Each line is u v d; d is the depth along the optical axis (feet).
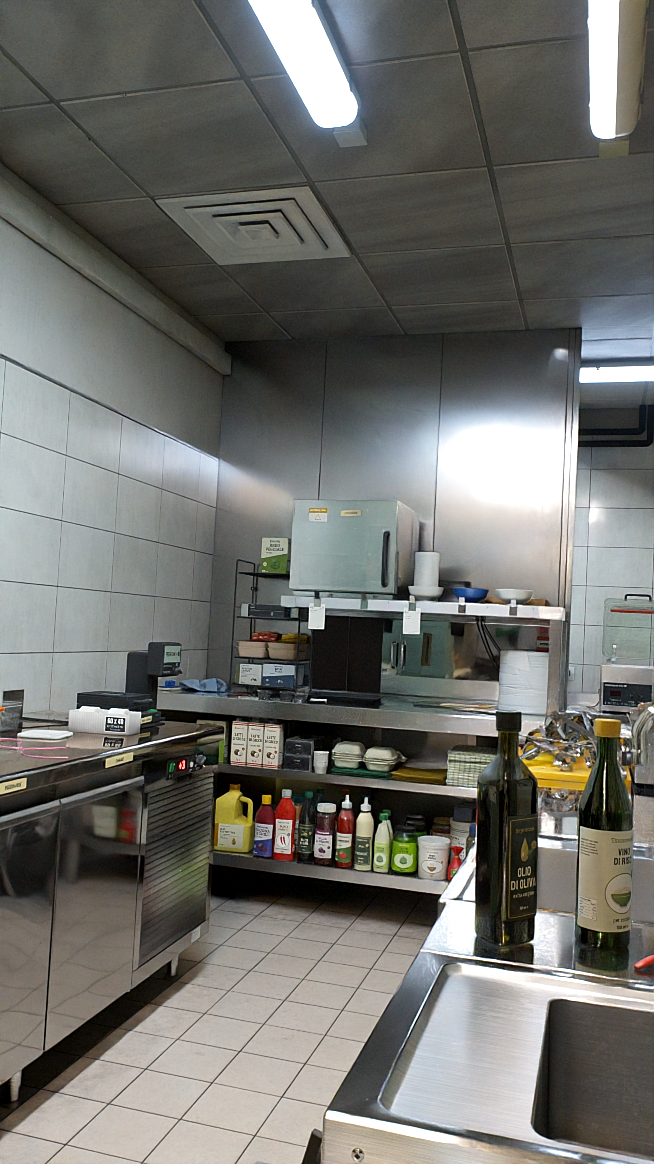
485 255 11.916
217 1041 9.011
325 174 10.006
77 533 11.828
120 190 10.633
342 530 13.302
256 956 11.374
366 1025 9.553
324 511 13.393
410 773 12.758
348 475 15.383
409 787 12.537
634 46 7.126
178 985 10.343
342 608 13.054
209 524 15.780
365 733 14.843
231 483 15.962
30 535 10.859
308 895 14.075
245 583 15.781
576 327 14.470
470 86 8.299
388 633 15.136
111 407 12.505
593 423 19.419
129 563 13.159
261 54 7.959
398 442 15.177
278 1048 8.931
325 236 11.543
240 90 8.515
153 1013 9.575
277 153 9.616
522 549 14.517
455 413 14.941
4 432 10.319
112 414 12.554
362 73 8.156
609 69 7.401
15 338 10.465
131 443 13.085
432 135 9.111
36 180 10.494
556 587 14.338
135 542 13.305
